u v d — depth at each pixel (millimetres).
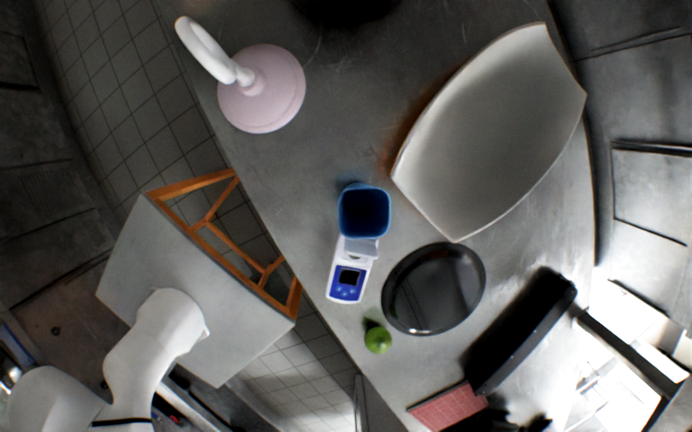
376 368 514
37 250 668
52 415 160
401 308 448
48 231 745
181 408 1157
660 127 734
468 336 505
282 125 352
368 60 332
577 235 449
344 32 316
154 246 466
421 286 436
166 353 385
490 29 319
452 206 363
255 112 315
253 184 377
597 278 1660
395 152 376
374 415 1364
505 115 355
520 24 316
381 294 451
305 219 399
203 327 524
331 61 329
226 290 507
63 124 977
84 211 986
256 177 374
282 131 356
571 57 1109
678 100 591
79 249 889
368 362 506
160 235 459
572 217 434
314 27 311
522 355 472
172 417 987
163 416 911
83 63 932
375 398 1494
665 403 238
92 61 940
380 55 330
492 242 435
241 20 298
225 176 852
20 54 662
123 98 1041
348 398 1816
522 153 358
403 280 430
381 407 1423
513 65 310
